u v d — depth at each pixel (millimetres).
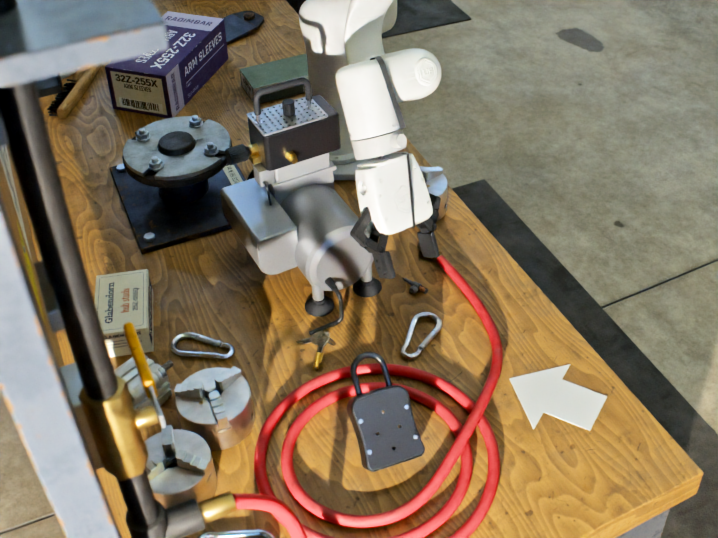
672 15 4296
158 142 1571
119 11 522
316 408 1238
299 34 2143
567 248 2890
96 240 1515
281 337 1360
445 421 1240
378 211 1287
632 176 3222
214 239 1534
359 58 1388
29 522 1987
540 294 1463
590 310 2659
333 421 1237
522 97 3624
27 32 498
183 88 1851
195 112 1852
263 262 1356
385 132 1288
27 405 600
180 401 1180
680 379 2460
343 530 1099
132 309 1320
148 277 1388
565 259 2847
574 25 4158
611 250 2891
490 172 3204
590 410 1272
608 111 3568
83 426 896
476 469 1184
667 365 2501
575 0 4376
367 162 1325
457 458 1173
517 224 2969
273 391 1274
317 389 1282
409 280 1464
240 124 1823
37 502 2031
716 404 2391
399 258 1519
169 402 1246
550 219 3006
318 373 1306
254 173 1405
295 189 1431
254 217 1374
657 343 2568
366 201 1297
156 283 1439
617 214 3042
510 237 2914
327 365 1320
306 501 1113
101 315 1306
